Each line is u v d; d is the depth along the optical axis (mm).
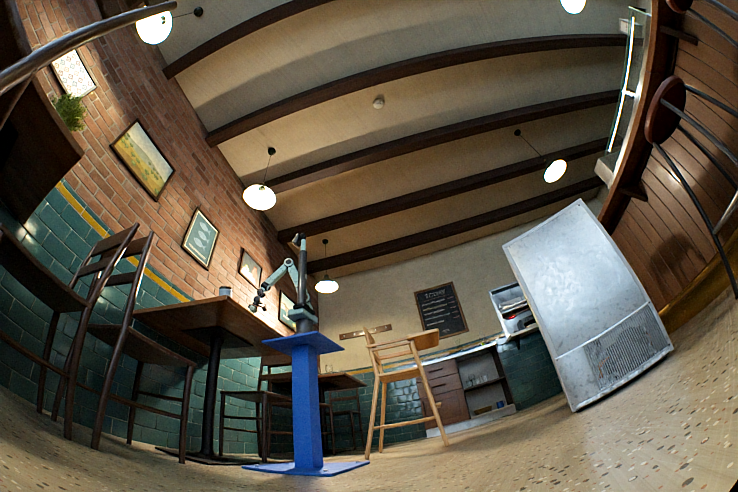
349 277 4507
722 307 340
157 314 1153
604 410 445
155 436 923
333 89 2265
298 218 3517
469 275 3888
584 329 784
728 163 461
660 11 513
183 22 1720
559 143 3065
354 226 3737
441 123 2770
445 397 2516
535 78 2423
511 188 3561
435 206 3640
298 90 2371
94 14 1013
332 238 3862
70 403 341
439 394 2576
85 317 529
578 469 196
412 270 4256
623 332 672
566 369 748
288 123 2593
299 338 1255
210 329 1270
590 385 647
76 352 447
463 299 3661
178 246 1763
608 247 868
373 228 3808
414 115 2680
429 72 2366
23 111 346
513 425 1145
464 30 2080
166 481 324
